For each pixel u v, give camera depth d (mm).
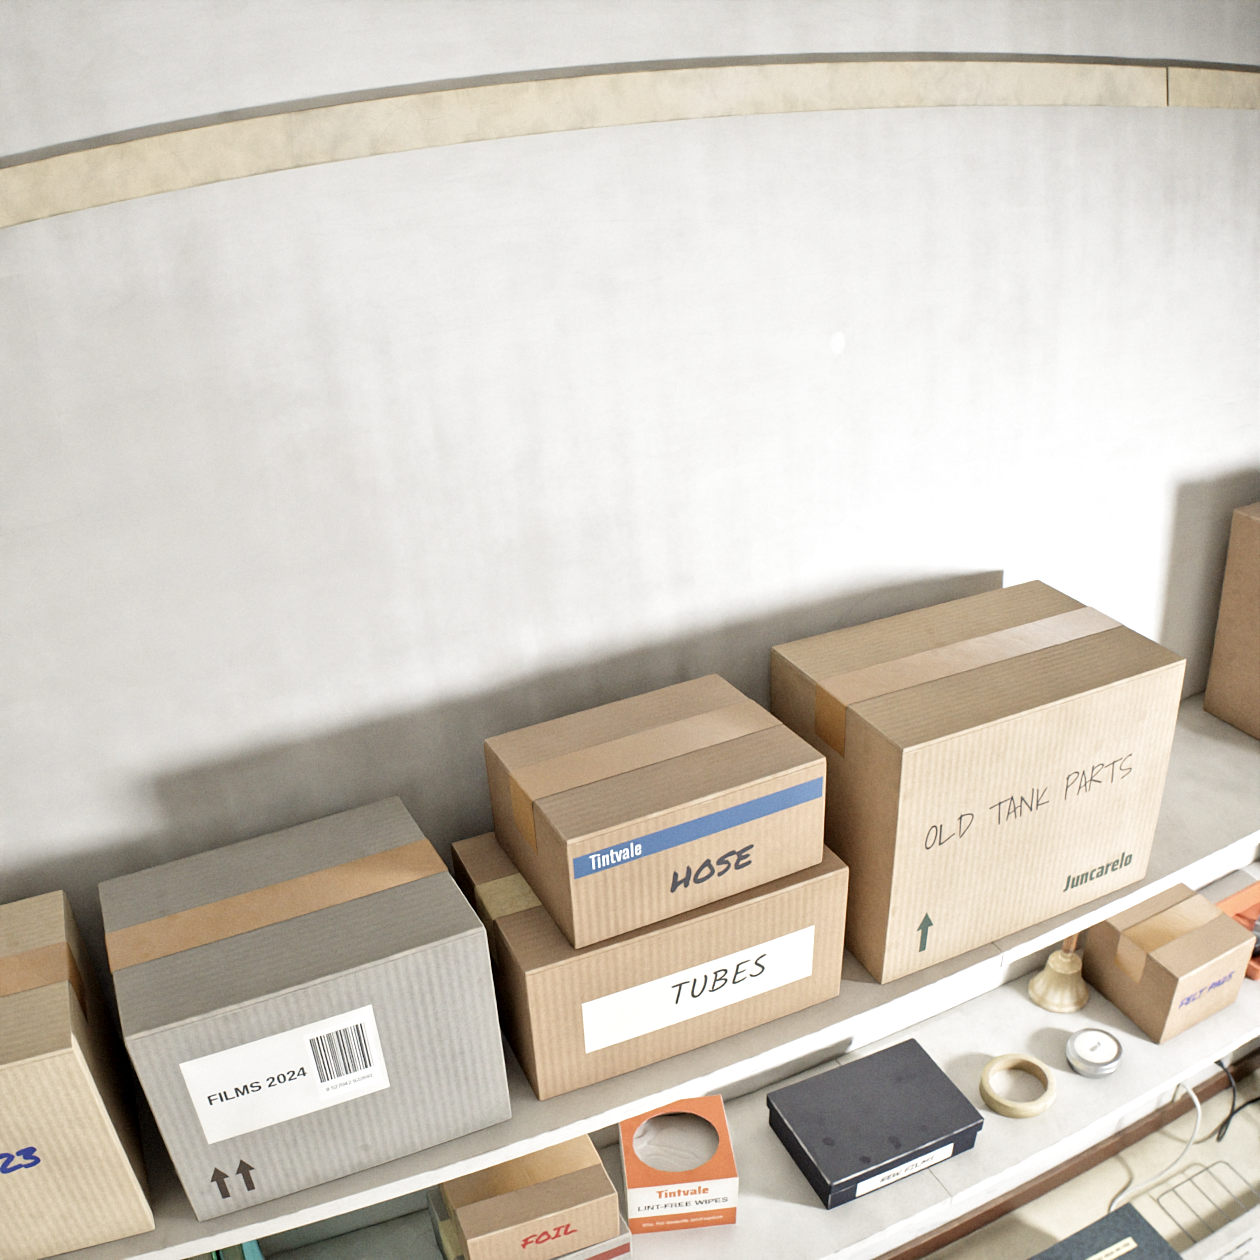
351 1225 1239
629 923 879
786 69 831
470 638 979
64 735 910
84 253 766
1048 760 919
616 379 920
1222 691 1234
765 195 888
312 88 761
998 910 982
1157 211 1002
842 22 841
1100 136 949
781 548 1033
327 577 920
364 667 962
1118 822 982
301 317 830
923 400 1012
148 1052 772
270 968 809
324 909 862
